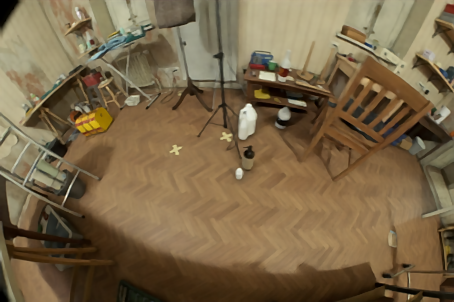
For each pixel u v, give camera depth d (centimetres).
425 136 98.3
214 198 88.7
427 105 20.8
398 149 122.0
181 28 98.1
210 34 104.9
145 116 137.3
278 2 70.4
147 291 50.0
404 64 52.5
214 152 109.4
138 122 131.8
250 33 102.5
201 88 168.5
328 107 78.1
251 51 120.1
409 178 94.8
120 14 80.9
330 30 79.2
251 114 100.6
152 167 100.1
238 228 78.3
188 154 107.9
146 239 69.6
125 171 96.7
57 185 54.3
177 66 142.8
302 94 141.0
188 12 59.5
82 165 97.0
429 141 90.6
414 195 81.5
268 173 100.0
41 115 68.2
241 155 108.3
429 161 91.4
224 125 104.4
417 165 106.6
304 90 103.1
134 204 82.0
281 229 77.7
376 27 63.5
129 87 171.6
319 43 94.7
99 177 91.2
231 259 67.5
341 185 94.0
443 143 62.1
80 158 102.0
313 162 106.1
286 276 60.8
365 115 49.1
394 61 57.4
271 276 61.4
